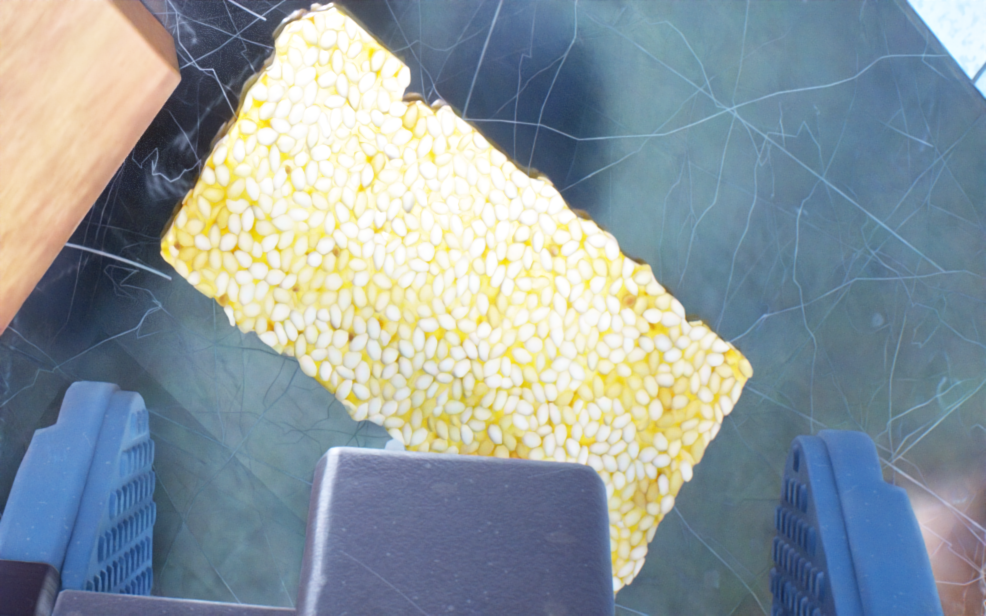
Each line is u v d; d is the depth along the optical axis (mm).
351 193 333
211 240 333
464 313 340
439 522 206
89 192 314
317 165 331
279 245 334
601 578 198
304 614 196
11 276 317
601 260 340
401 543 203
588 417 347
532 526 205
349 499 210
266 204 332
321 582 199
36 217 314
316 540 205
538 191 335
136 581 290
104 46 308
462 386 344
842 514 258
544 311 341
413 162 332
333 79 327
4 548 257
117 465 275
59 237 315
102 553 262
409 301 339
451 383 344
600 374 346
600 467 350
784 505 285
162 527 349
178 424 344
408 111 329
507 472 213
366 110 329
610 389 346
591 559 200
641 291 342
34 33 306
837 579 247
